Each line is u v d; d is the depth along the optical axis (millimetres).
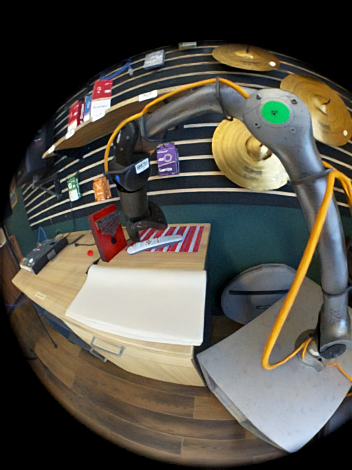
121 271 399
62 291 335
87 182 609
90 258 500
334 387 165
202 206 718
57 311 267
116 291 357
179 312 312
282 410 161
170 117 141
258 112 91
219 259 890
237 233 791
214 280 985
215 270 938
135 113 351
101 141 486
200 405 596
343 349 160
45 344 633
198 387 704
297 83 275
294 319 350
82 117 310
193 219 759
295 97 67
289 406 165
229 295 896
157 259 490
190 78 332
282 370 241
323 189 116
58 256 519
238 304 935
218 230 787
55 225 783
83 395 440
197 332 274
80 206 704
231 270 932
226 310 986
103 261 474
